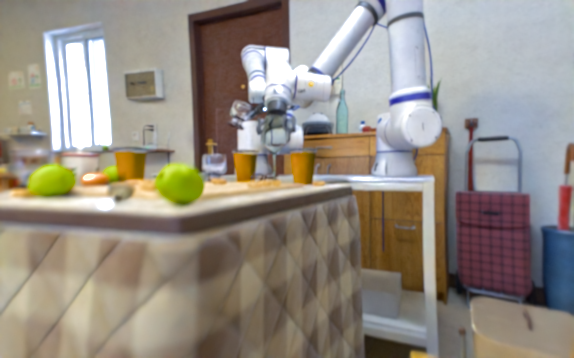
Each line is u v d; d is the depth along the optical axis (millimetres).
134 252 475
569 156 1695
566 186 1790
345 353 1002
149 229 494
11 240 596
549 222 2036
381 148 1509
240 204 588
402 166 1462
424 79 1320
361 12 1431
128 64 3492
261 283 617
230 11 2931
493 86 2125
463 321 1785
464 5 2184
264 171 1738
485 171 2153
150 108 3397
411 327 1371
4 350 608
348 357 1019
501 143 2115
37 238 569
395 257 2063
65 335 540
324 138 2236
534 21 2043
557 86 2005
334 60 1421
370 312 1469
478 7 2153
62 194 753
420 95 1293
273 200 685
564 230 1838
